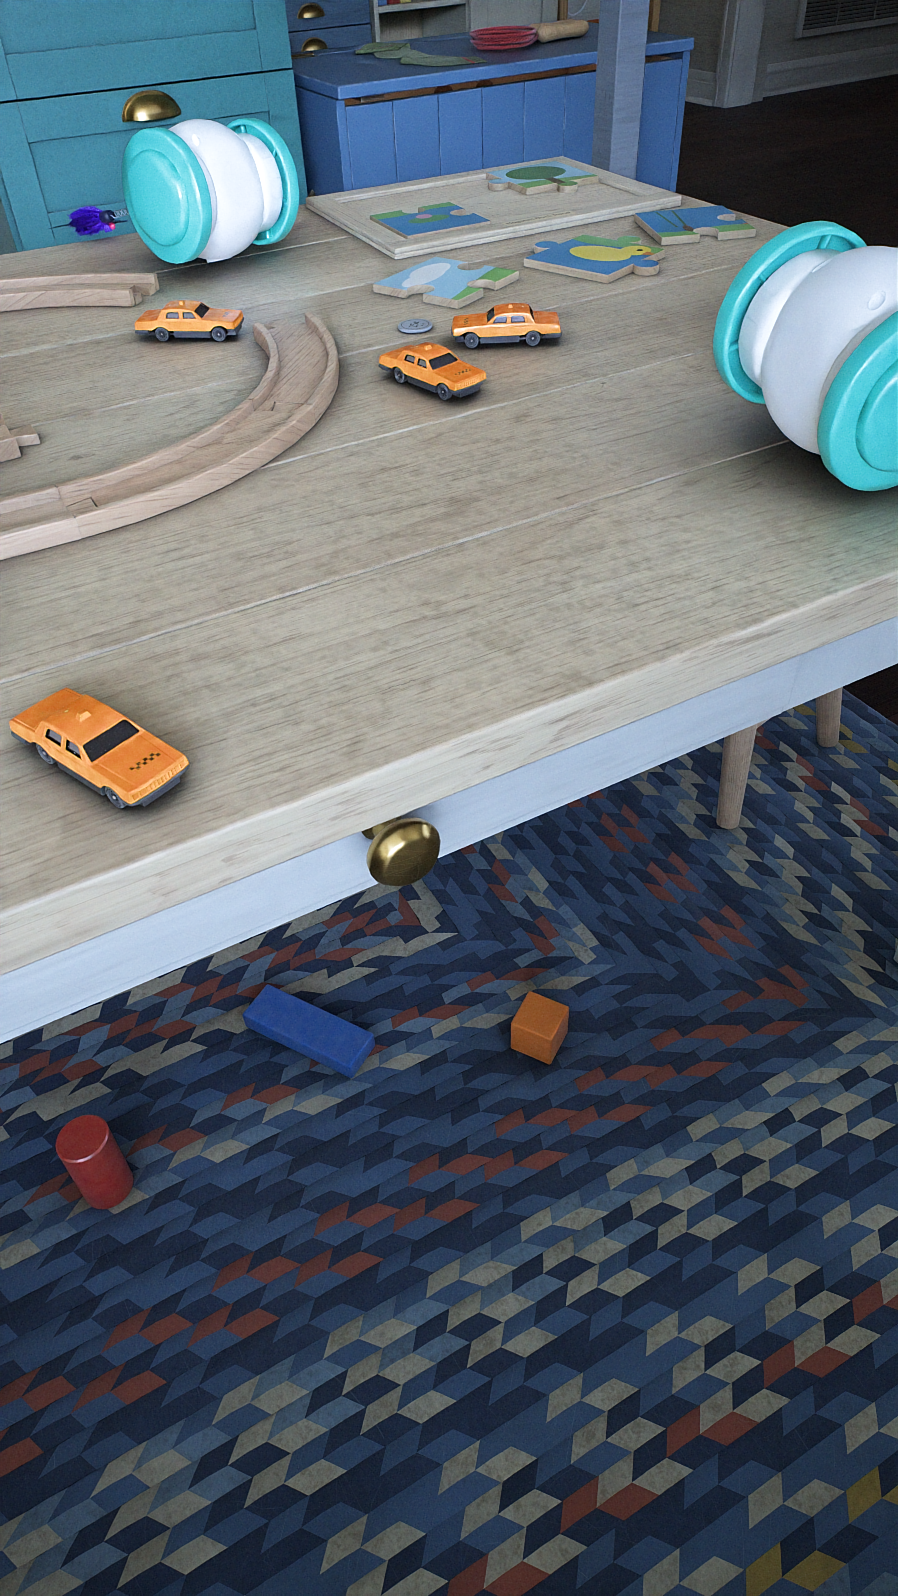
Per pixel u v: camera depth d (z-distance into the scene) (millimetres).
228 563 488
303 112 1957
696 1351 727
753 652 442
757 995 946
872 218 2851
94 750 362
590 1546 647
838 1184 810
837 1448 679
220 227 809
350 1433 696
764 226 875
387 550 492
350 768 374
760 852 1080
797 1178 816
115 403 640
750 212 2952
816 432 505
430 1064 905
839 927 1002
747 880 1051
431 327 719
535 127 2027
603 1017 935
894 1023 918
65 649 439
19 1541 659
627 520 504
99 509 508
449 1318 749
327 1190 823
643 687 419
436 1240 790
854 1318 739
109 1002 968
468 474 549
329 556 489
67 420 623
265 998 939
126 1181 817
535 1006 897
